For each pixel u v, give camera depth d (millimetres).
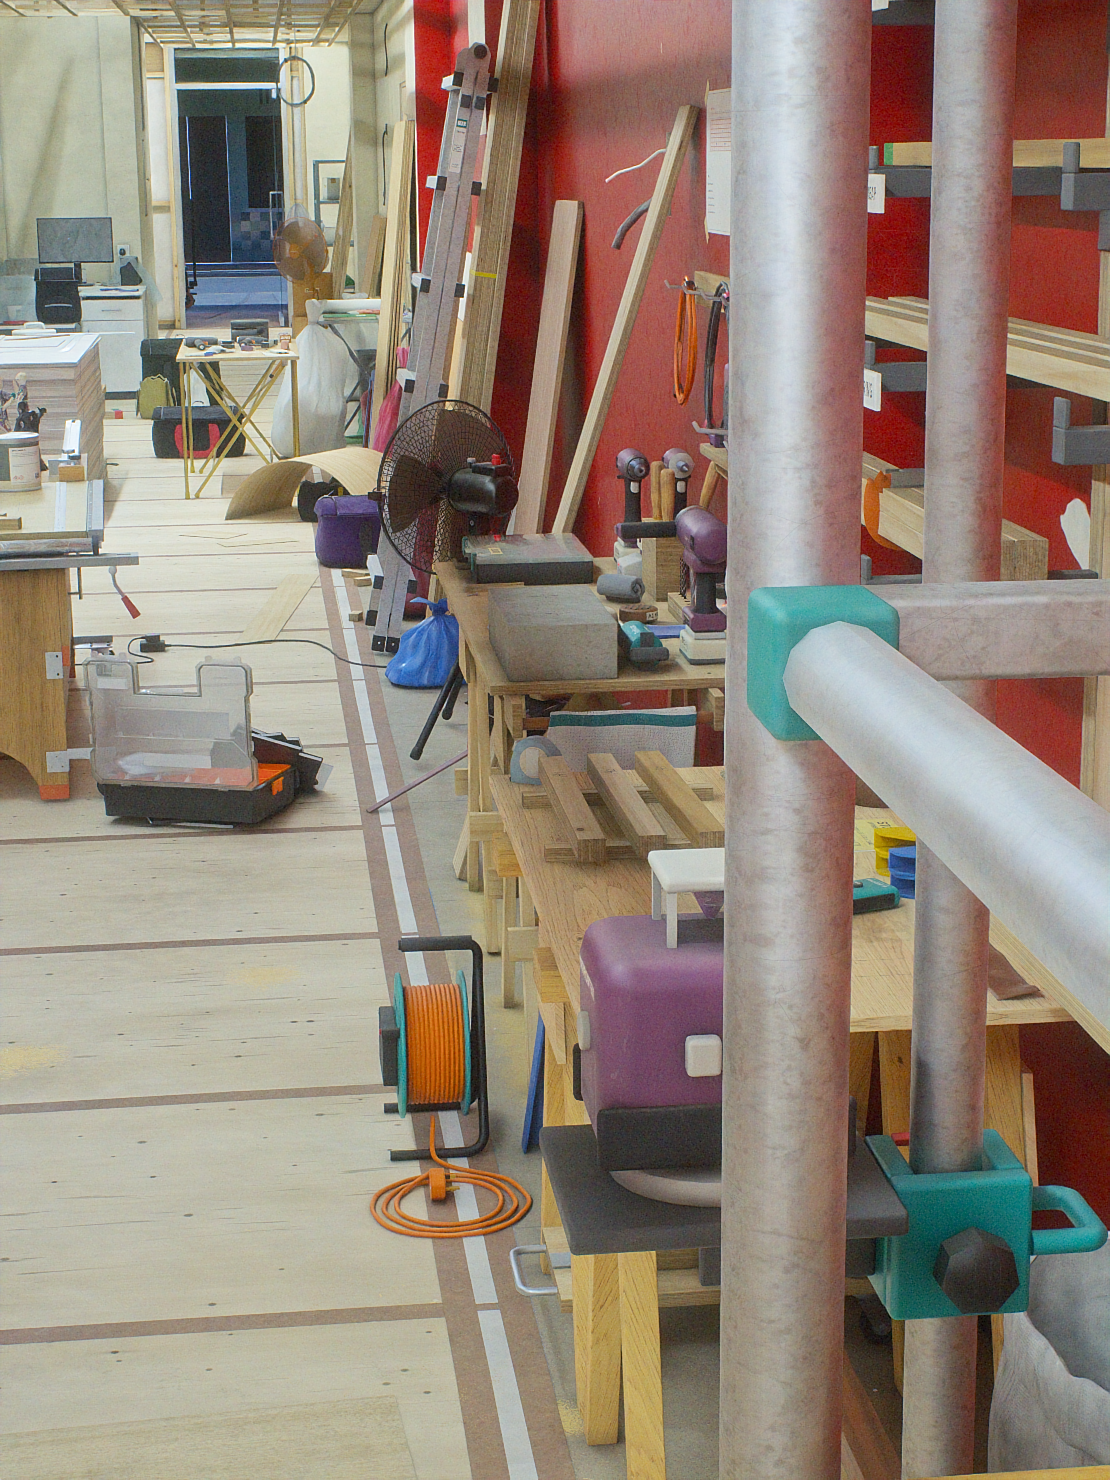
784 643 837
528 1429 3326
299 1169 4191
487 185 8236
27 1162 4232
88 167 18769
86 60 18592
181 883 5851
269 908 5649
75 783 6800
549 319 7895
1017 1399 2503
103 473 12916
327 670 8259
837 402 873
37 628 6481
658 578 5087
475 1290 3735
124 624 9114
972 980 1167
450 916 5578
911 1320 1215
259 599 9600
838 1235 953
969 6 1065
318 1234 3937
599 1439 3283
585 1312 3360
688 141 5524
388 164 18186
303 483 11593
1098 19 2908
